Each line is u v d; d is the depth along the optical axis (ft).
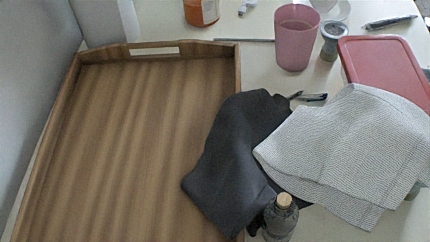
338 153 1.359
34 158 1.739
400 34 2.119
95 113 1.856
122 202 1.536
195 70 1.993
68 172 1.646
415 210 1.433
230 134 1.591
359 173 1.305
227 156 1.535
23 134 1.765
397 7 2.291
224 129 1.645
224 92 1.879
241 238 1.320
